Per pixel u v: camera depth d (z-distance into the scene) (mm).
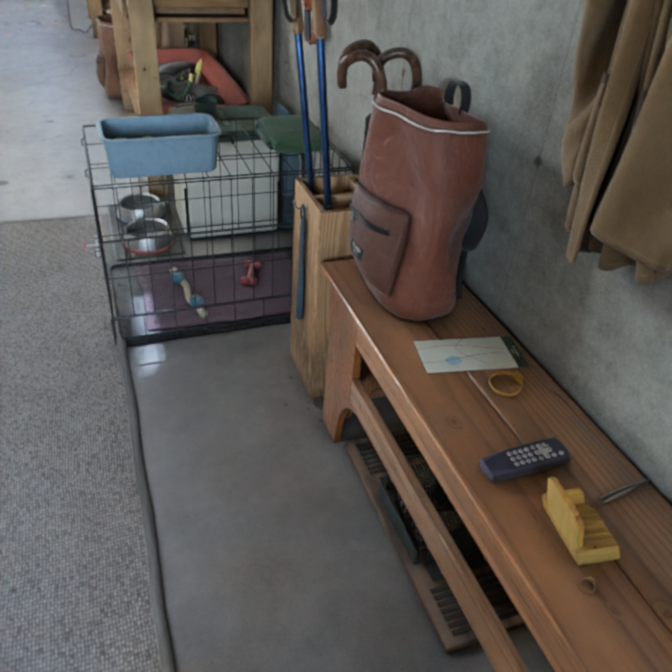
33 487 1517
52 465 1574
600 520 962
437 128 1130
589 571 899
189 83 3058
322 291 1635
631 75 867
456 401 1167
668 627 840
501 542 929
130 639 1244
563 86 1114
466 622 1304
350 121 2047
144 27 2430
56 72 4223
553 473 1042
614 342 1091
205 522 1480
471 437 1096
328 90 2189
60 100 3780
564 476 1039
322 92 1373
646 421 1050
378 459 1644
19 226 2520
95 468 1576
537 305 1277
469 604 1089
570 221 1065
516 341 1332
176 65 3343
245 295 2222
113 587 1328
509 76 1250
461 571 1102
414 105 1354
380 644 1277
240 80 3390
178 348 1986
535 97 1187
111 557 1383
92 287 2205
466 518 1051
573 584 880
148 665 1207
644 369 1037
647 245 899
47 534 1418
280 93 2732
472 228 1343
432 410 1143
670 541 950
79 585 1326
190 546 1426
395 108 1189
